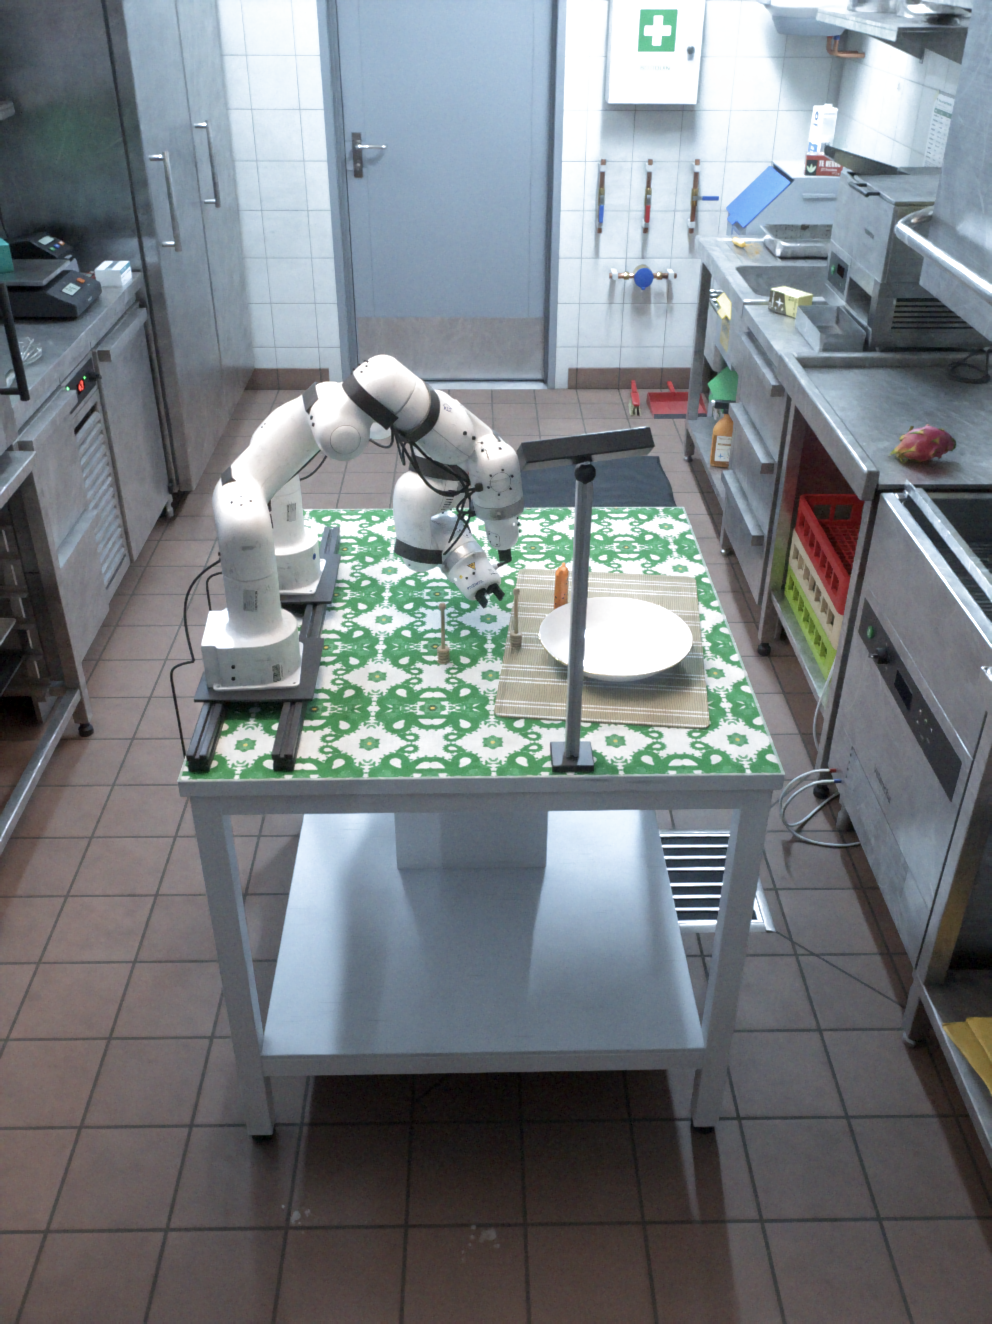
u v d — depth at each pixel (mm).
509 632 1984
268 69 4771
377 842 2427
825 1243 1936
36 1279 1878
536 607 2058
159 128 3755
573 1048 1983
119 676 3387
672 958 2158
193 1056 2250
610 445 1427
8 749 3084
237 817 2854
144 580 3883
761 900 2612
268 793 1657
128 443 3668
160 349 3914
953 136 2028
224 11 4658
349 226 5208
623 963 2147
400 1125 2123
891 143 4249
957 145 2011
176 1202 1993
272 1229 1952
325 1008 2054
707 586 2134
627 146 4953
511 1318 1829
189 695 3305
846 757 2650
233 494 1696
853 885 2661
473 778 1652
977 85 1930
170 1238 1938
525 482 4560
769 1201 2000
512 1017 2039
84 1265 1898
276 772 1659
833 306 3355
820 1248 1929
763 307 3551
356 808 1688
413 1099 2170
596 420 5164
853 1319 1831
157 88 3735
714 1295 1862
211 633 1767
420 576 2162
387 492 4496
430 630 1996
